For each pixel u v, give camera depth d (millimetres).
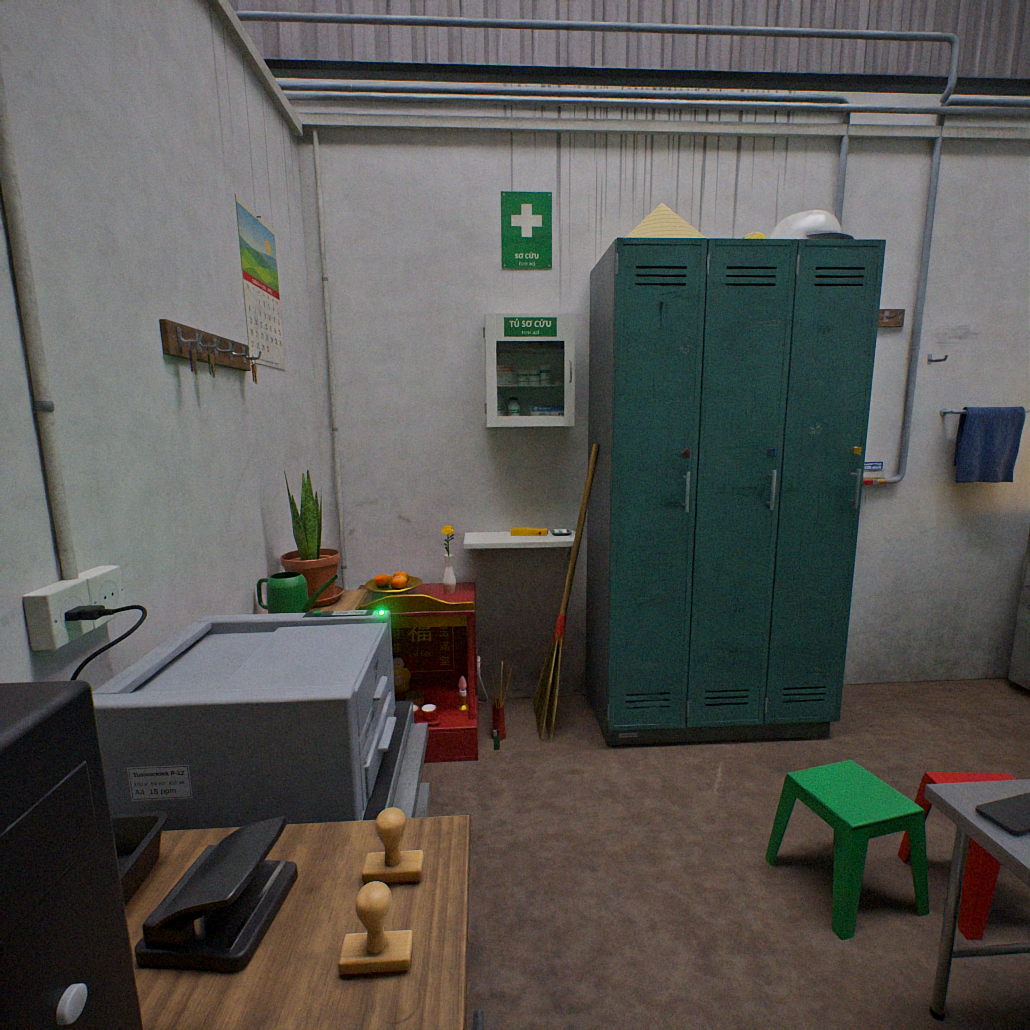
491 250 2232
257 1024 464
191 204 1321
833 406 1970
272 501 1792
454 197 2191
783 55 2303
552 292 2274
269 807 793
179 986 496
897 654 2651
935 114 2211
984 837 1016
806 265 1881
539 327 2157
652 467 1968
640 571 2031
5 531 786
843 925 1362
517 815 1807
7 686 266
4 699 254
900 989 1247
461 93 2111
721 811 1815
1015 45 2351
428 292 2245
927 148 2267
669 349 1901
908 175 2281
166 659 915
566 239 2242
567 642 2539
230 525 1489
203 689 850
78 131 948
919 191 2294
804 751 2135
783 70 2313
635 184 2223
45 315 867
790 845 1668
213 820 791
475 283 2250
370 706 904
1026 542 2593
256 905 555
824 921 1416
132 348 1084
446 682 2428
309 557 1735
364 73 2157
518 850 1660
